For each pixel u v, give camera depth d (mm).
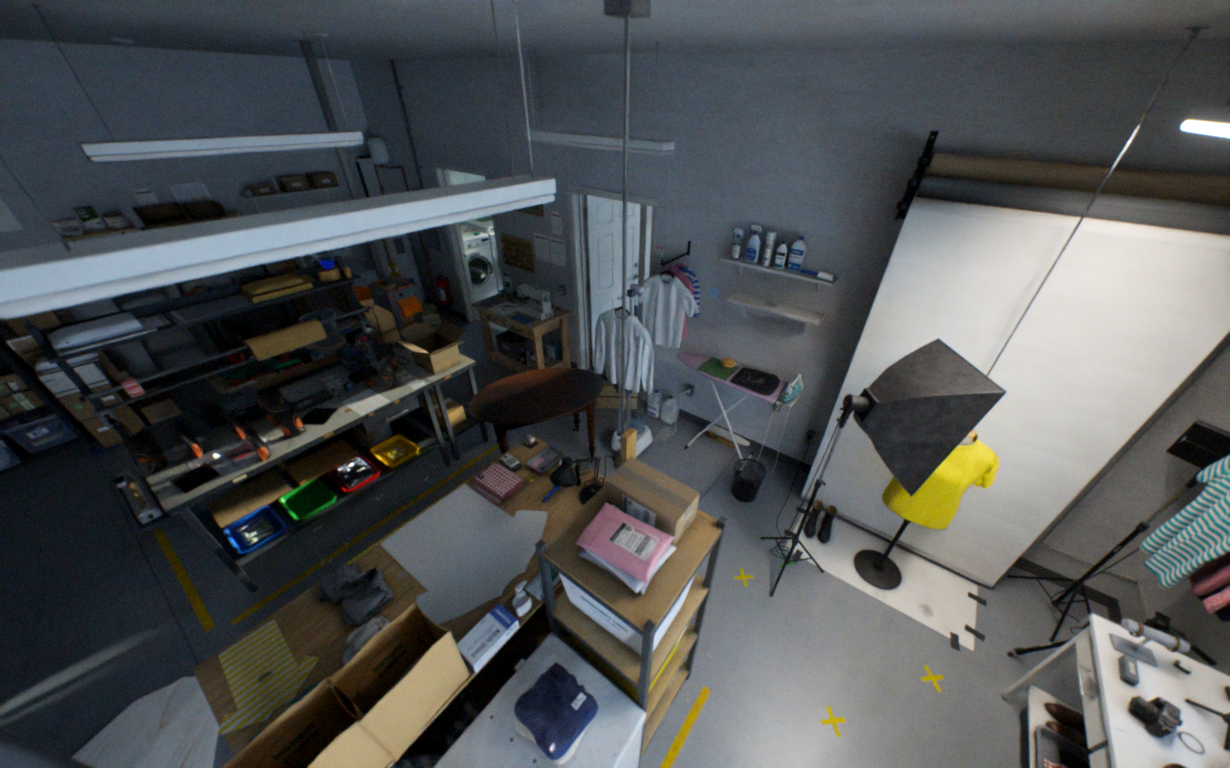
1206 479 1970
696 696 2437
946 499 2446
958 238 2226
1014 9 1302
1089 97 1982
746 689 2471
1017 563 3150
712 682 2497
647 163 3443
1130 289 1946
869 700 2440
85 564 3012
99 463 3804
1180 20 1398
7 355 3474
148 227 4174
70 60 3631
